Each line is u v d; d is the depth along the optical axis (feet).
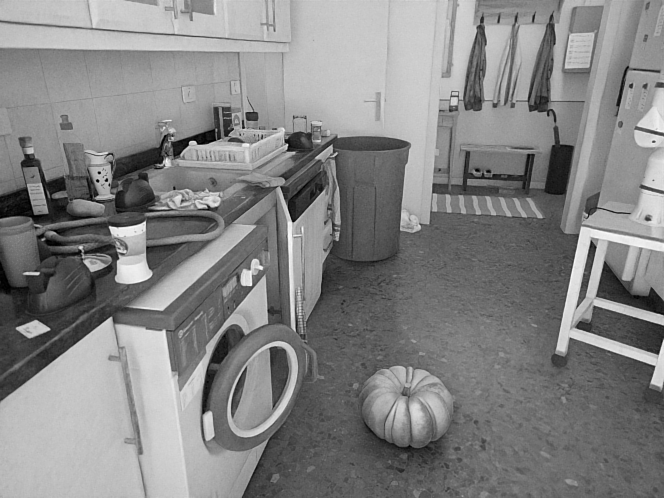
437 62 12.096
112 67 6.104
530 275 10.501
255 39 7.585
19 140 4.469
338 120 12.544
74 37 4.015
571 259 11.319
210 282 3.845
